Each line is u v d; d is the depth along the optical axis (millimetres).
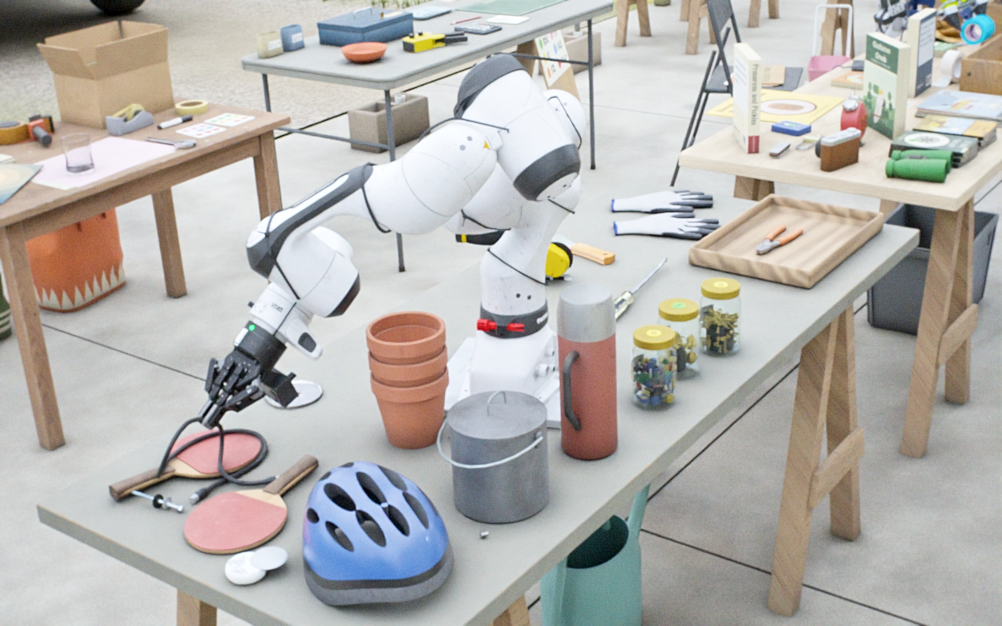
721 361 2410
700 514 3353
